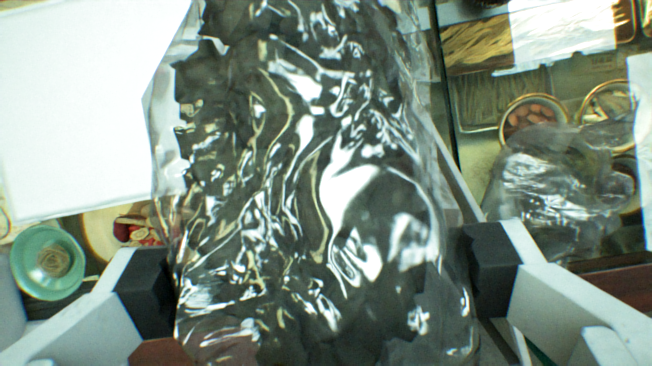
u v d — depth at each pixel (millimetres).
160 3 537
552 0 524
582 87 901
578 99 867
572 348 82
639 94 677
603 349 68
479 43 671
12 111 567
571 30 669
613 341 69
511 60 710
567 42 690
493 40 670
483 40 676
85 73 554
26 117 566
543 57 680
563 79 902
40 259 585
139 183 568
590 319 76
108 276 97
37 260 590
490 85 855
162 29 541
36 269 589
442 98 922
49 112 564
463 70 716
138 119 557
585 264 577
